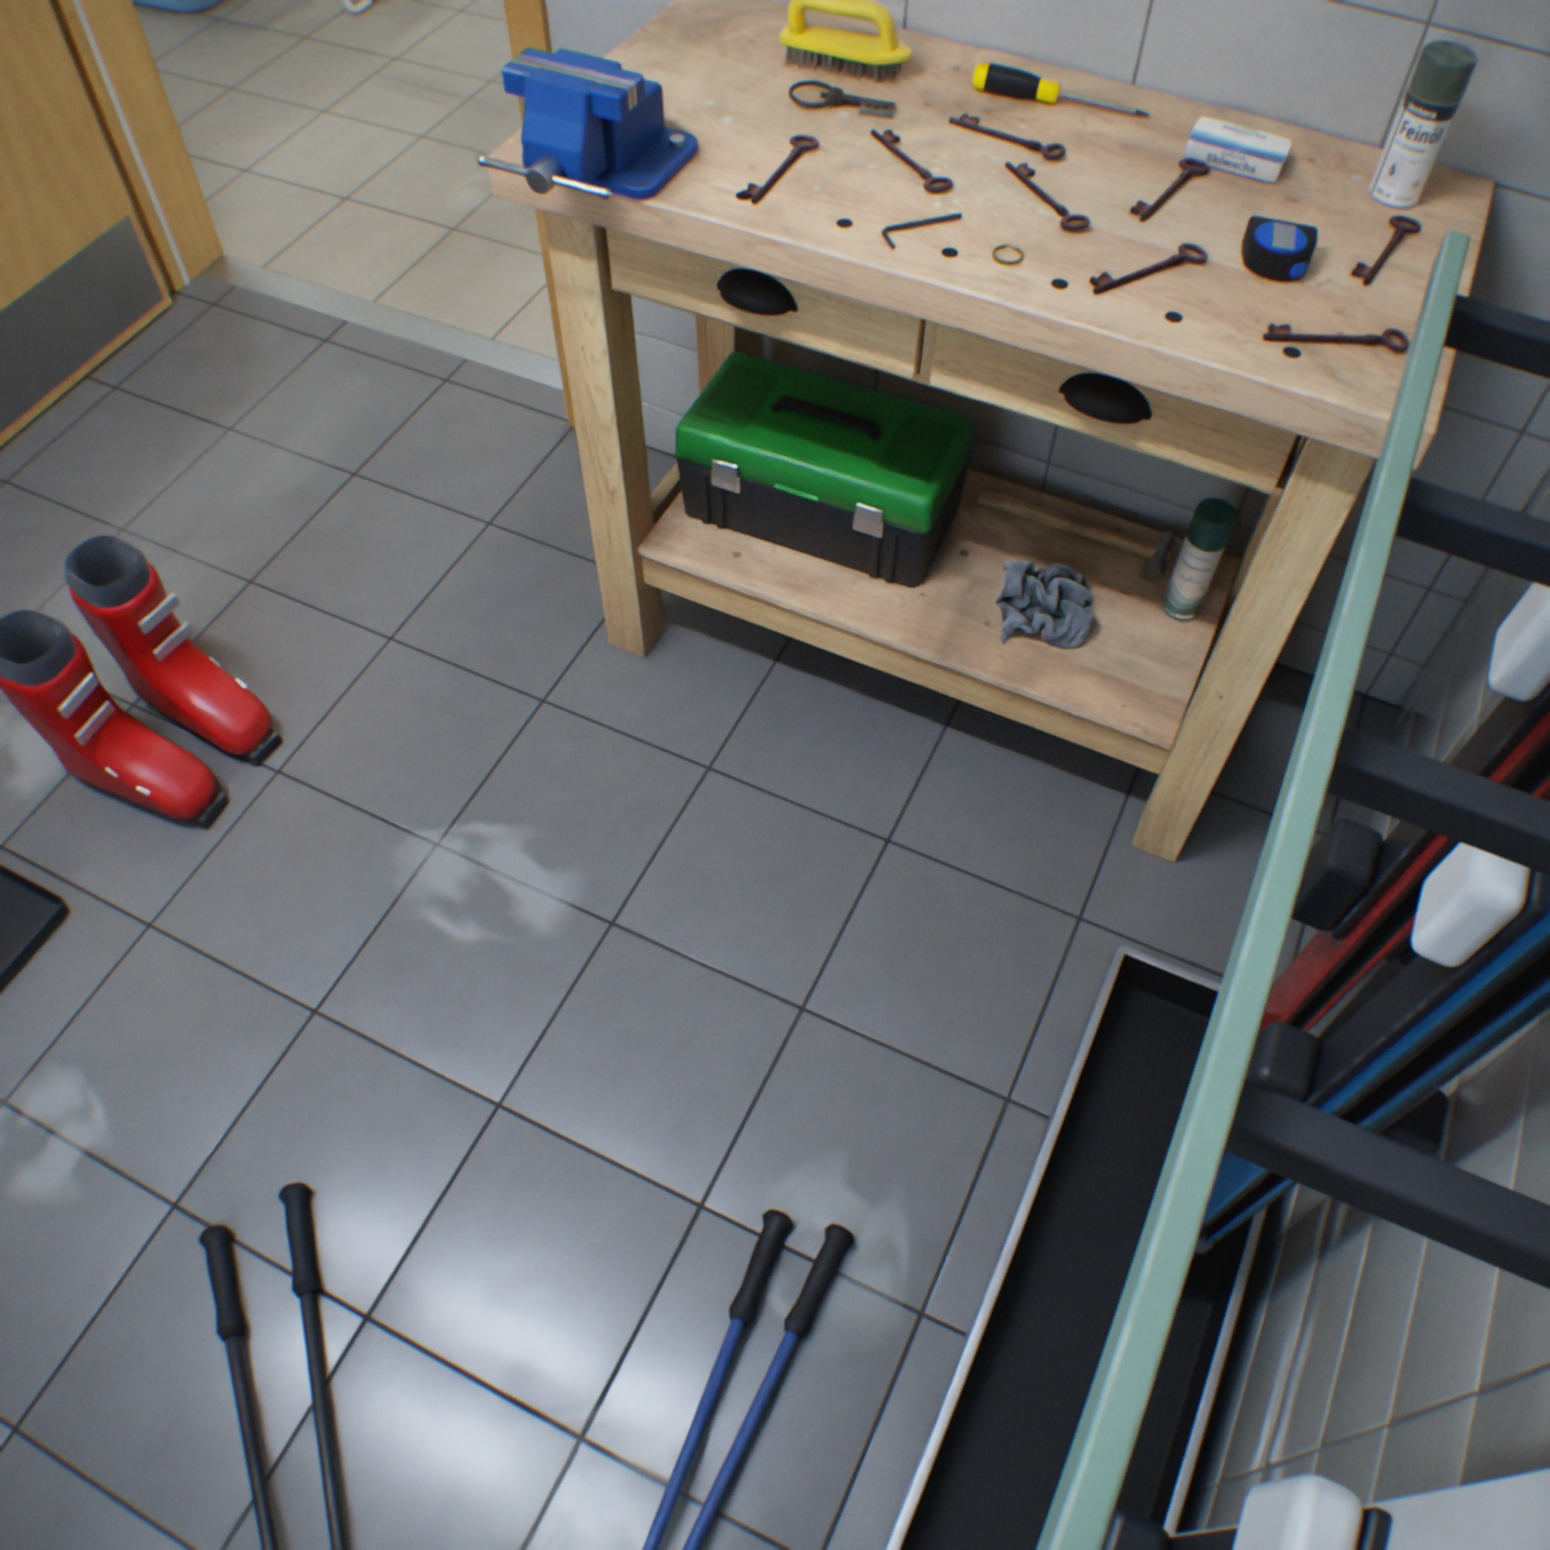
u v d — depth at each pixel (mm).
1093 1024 1635
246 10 3494
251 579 2241
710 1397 1463
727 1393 1501
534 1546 1405
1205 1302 1513
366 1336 1532
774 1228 1583
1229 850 1937
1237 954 538
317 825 1950
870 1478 1449
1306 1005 1351
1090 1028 1632
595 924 1858
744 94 1505
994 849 1935
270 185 2966
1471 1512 564
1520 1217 500
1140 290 1287
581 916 1865
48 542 2292
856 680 2119
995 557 1943
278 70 3289
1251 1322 1489
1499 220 1462
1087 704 1783
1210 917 1871
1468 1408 849
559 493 2367
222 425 2475
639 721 2067
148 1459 1447
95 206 2420
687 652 2151
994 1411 1444
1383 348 1240
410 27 3423
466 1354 1522
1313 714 602
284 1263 1579
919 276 1296
